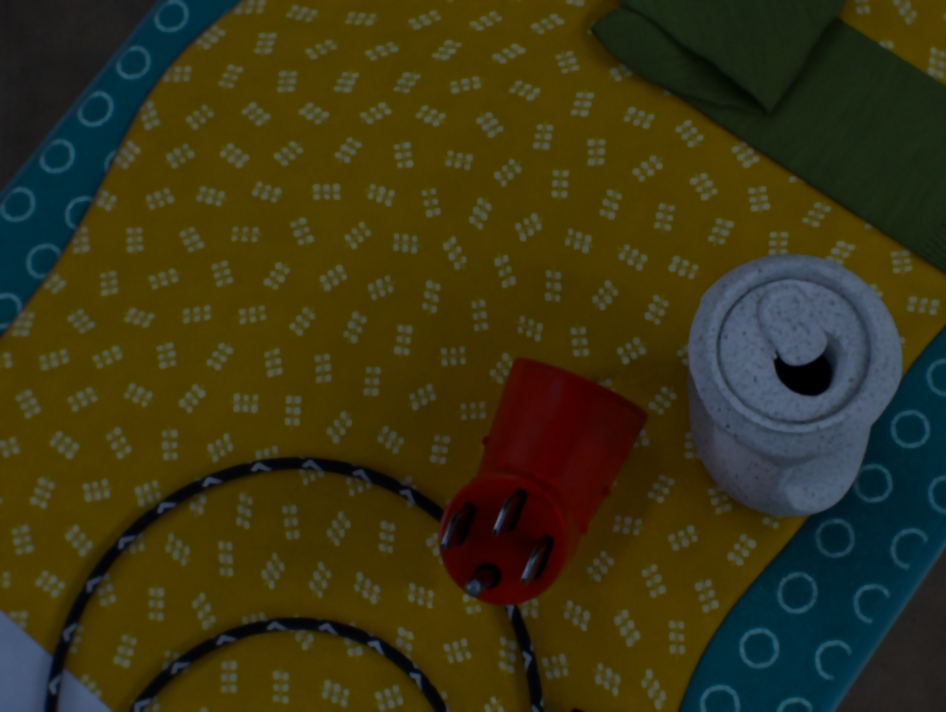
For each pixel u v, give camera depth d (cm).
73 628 65.5
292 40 71.5
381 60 70.9
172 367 68.3
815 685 63.3
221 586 65.9
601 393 61.5
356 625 65.1
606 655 64.1
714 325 55.1
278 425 67.3
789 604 64.1
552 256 68.2
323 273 68.7
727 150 68.8
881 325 55.7
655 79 69.2
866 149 68.1
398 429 66.9
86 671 65.5
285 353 68.1
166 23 72.2
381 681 64.5
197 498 66.9
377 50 71.1
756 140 68.6
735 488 63.4
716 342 55.5
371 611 65.2
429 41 70.9
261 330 68.4
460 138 69.8
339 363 67.7
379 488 66.4
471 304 68.0
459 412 66.9
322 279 68.7
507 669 64.3
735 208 68.1
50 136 71.7
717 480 64.2
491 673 64.3
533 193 69.0
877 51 69.1
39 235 70.3
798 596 64.2
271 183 69.8
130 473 67.3
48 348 68.9
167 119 71.0
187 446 67.4
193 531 66.5
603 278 67.8
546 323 67.5
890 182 67.7
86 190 70.6
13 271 69.9
